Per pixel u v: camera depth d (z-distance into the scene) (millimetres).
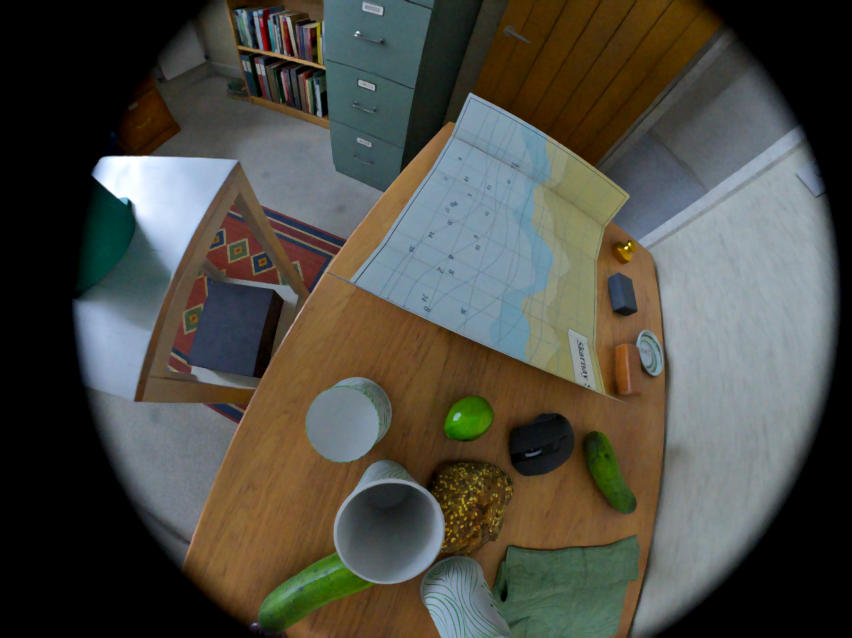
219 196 292
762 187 316
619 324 431
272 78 1121
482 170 440
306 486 194
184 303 251
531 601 199
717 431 287
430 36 630
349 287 292
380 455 232
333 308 276
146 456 508
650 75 728
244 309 620
